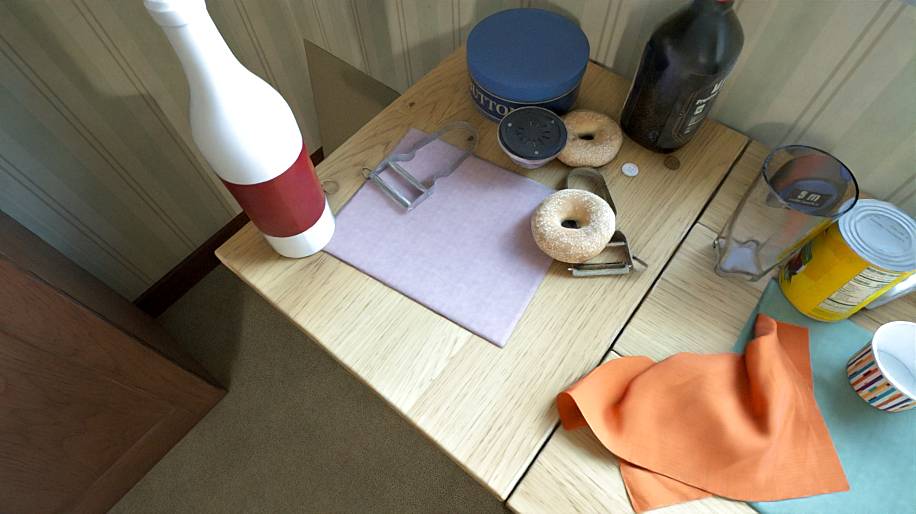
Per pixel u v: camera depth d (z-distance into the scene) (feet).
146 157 3.532
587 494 1.390
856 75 1.693
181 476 3.730
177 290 4.383
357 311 1.677
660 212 1.860
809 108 1.870
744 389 1.515
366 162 2.001
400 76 3.478
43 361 2.427
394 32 3.171
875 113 1.737
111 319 2.709
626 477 1.406
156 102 3.374
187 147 3.752
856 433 1.457
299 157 1.447
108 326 2.602
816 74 1.772
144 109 3.334
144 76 3.216
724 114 2.111
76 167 3.184
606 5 2.107
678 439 1.443
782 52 1.793
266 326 4.324
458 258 1.771
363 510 3.602
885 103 1.695
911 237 1.404
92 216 3.447
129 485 3.642
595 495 1.388
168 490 3.682
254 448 3.824
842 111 1.802
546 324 1.644
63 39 2.754
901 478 1.394
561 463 1.431
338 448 3.817
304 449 3.816
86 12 2.772
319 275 1.748
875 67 1.641
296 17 3.819
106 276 3.794
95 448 3.017
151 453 3.484
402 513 3.590
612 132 1.941
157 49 3.190
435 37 2.953
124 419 3.084
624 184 1.928
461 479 3.697
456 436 1.472
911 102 1.644
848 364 1.551
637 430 1.441
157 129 3.484
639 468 1.416
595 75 2.235
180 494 3.668
